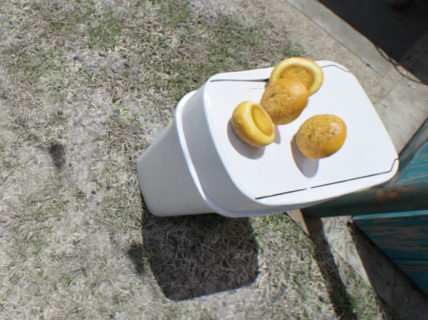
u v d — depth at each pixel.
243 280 0.766
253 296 0.752
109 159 0.880
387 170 0.410
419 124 0.912
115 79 0.964
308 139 0.415
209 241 0.800
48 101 0.943
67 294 0.760
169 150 0.597
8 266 0.784
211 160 0.443
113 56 0.998
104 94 0.950
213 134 0.430
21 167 0.873
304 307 0.740
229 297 0.752
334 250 0.787
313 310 0.737
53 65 0.986
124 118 0.922
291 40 1.023
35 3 1.076
